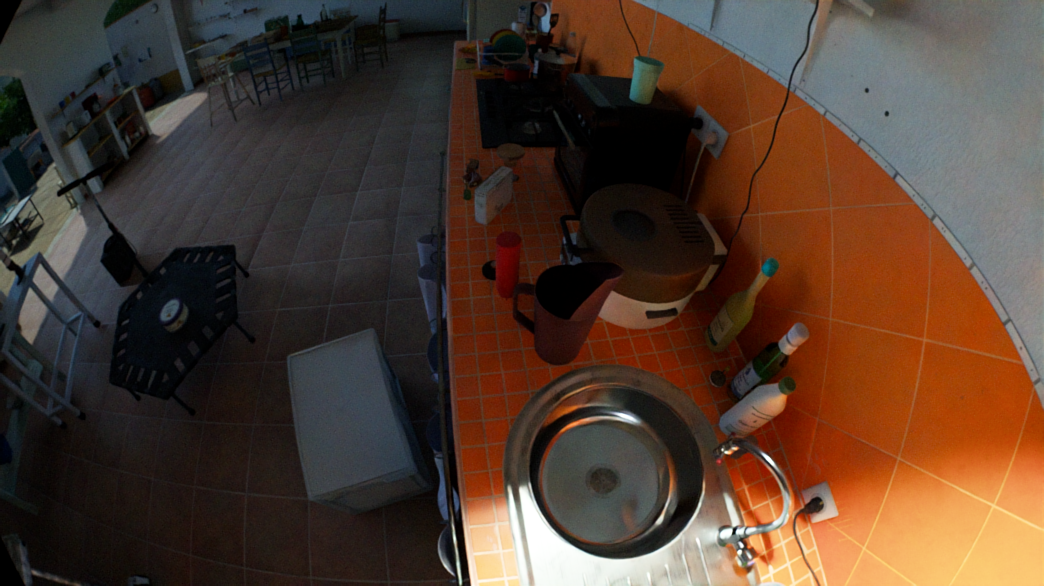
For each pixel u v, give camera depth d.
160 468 1.130
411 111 3.516
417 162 2.891
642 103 0.914
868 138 0.464
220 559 0.977
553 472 0.813
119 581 0.629
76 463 0.879
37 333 1.206
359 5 4.930
